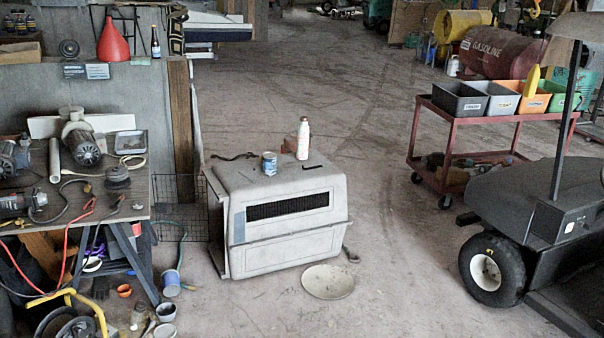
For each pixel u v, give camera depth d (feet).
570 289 8.298
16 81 9.972
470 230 11.600
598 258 9.009
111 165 8.288
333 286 9.464
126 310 8.628
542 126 18.921
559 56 18.523
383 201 12.754
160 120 11.112
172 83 10.801
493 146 16.734
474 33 24.119
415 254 10.589
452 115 11.314
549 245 7.961
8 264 8.433
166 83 10.773
